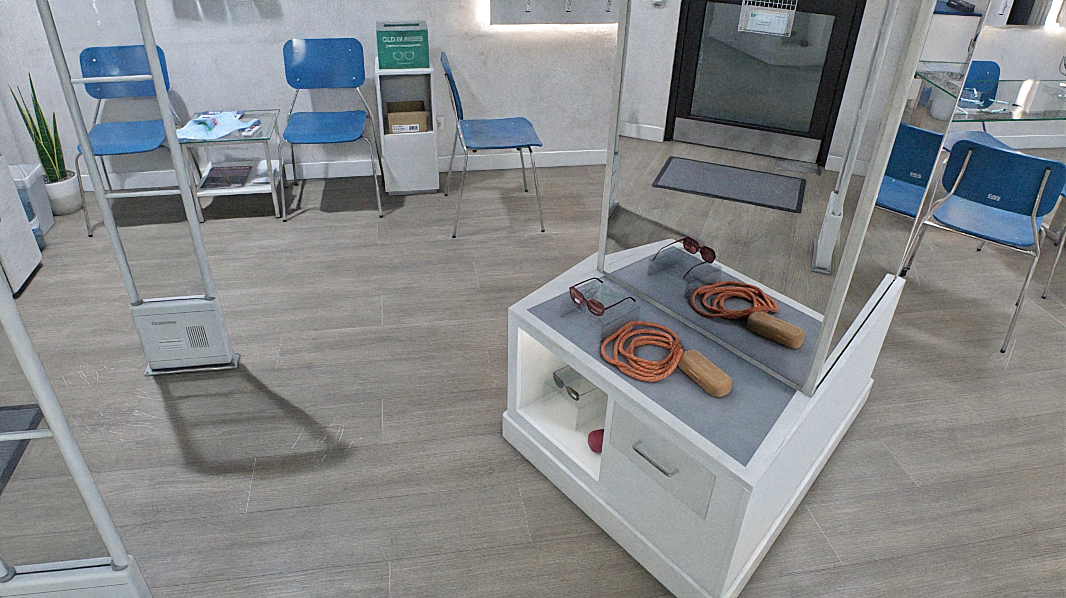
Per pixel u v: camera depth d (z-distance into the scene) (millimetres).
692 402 1815
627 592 1943
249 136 3500
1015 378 2770
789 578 1989
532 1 3789
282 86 3883
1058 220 3740
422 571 1983
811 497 2241
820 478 2310
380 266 3364
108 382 2612
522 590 1941
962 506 2218
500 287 3236
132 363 2710
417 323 2984
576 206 3958
